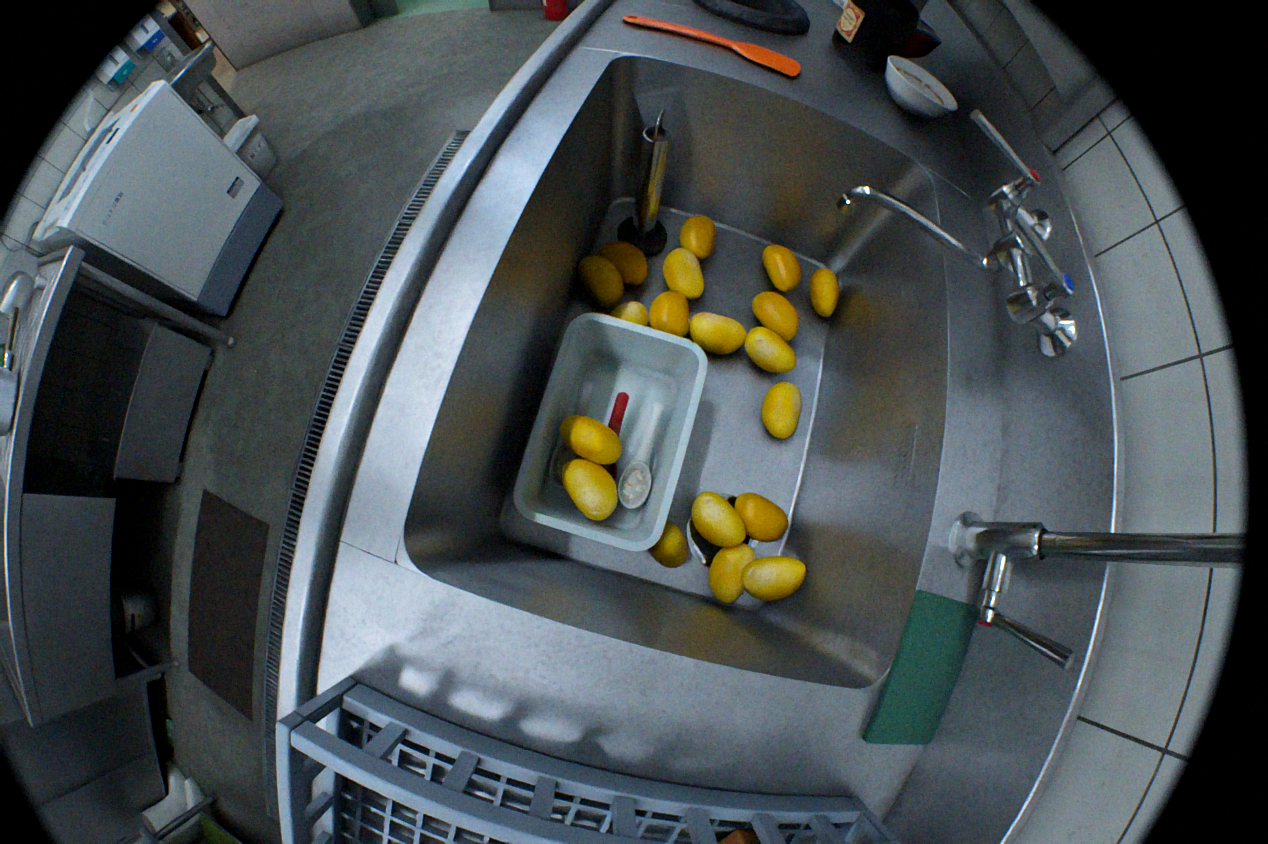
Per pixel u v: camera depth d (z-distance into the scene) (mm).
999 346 312
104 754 592
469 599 300
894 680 285
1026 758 165
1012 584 256
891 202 278
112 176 371
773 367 576
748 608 592
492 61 1218
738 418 610
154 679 988
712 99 378
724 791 286
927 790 253
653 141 392
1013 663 224
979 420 307
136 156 413
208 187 757
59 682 424
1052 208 198
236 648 1071
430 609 299
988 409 308
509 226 317
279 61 1284
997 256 251
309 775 223
